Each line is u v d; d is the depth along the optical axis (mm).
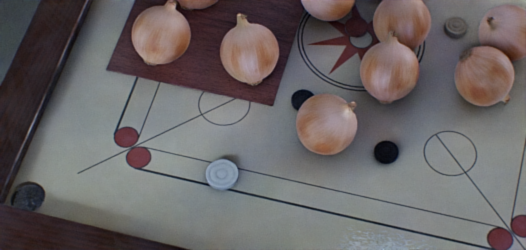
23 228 1495
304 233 1509
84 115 1607
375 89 1576
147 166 1564
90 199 1538
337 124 1516
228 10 1698
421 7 1616
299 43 1669
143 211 1528
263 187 1545
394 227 1512
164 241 1504
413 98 1618
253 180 1551
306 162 1565
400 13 1603
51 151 1577
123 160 1569
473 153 1570
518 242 1499
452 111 1606
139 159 1569
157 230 1513
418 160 1565
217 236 1508
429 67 1645
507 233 1506
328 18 1655
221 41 1669
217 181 1542
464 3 1705
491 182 1546
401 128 1592
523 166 1559
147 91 1627
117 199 1537
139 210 1528
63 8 1683
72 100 1621
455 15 1694
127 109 1612
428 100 1616
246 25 1593
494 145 1576
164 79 1635
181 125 1597
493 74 1552
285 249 1497
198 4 1663
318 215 1522
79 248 1479
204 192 1542
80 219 1522
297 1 1706
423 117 1601
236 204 1532
